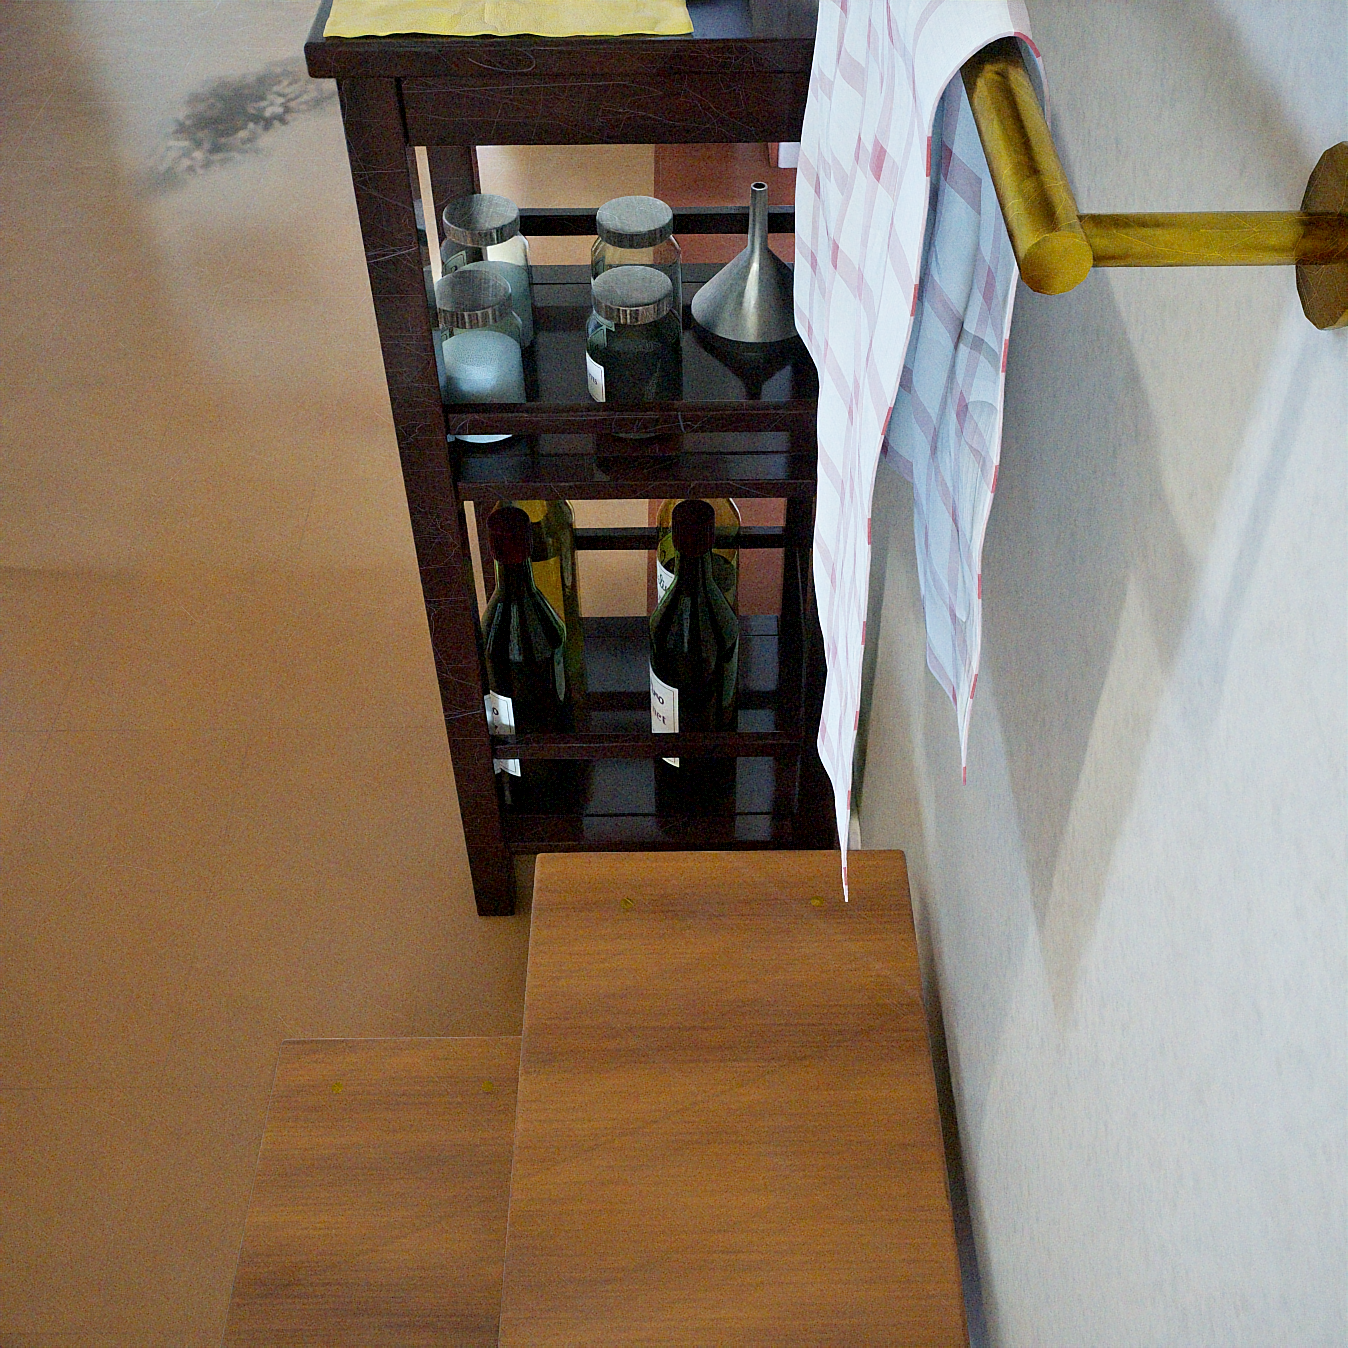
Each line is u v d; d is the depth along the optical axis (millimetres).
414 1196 996
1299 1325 377
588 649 1522
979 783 787
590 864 929
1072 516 591
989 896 764
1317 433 361
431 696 1619
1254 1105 406
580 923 899
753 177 2394
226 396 1999
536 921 900
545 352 1189
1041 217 337
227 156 2456
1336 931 353
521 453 1100
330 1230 980
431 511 1089
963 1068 842
